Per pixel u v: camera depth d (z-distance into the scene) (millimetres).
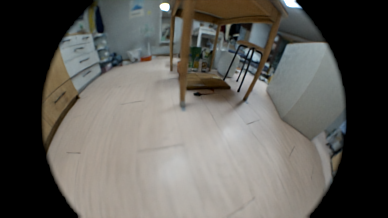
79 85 426
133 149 260
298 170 205
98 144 225
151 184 193
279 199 137
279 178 206
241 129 392
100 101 414
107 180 152
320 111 215
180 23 1333
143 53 1643
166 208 149
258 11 145
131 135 298
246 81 1019
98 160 183
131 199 141
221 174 242
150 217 117
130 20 847
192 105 474
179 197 180
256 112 517
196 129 365
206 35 1397
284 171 224
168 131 340
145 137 305
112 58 1024
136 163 228
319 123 247
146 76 733
